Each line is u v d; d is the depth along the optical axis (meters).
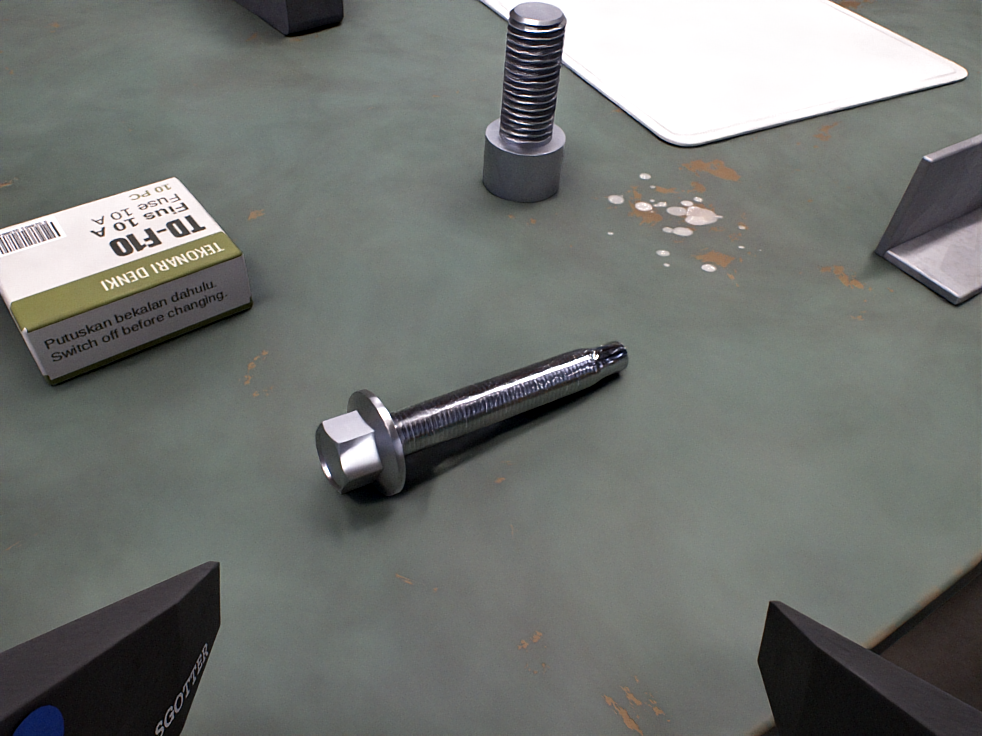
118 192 0.284
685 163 0.323
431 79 0.363
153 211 0.240
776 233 0.292
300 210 0.283
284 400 0.219
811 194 0.313
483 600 0.180
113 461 0.201
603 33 0.408
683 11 0.437
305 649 0.169
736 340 0.248
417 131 0.328
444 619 0.176
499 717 0.161
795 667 0.100
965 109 0.377
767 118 0.352
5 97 0.328
